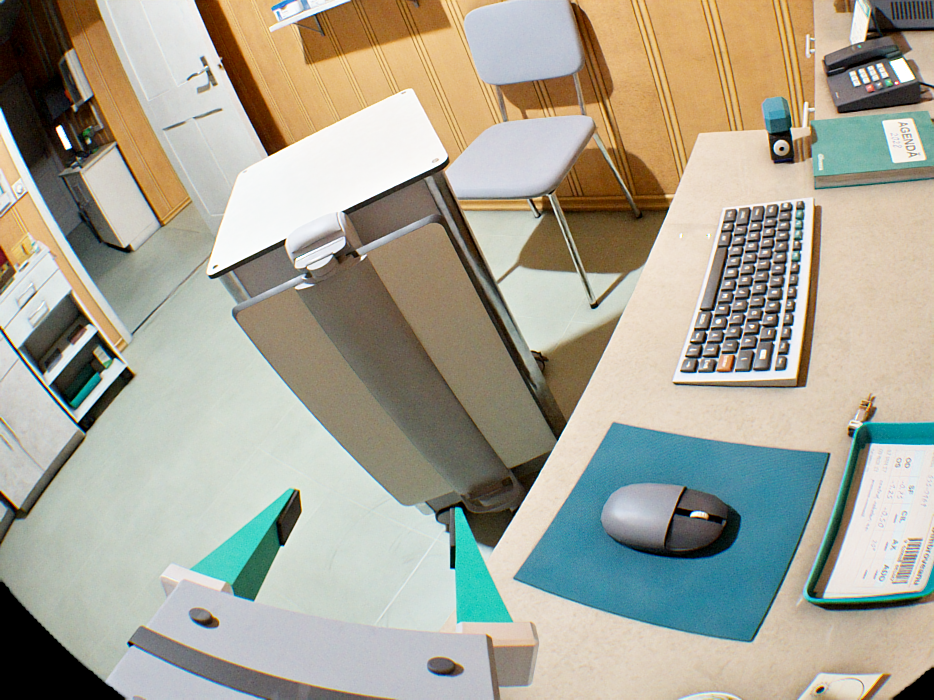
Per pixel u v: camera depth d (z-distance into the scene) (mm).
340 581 1108
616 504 398
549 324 1767
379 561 1153
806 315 525
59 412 1739
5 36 4338
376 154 983
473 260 940
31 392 1624
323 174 995
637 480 447
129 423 1907
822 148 726
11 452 1399
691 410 496
